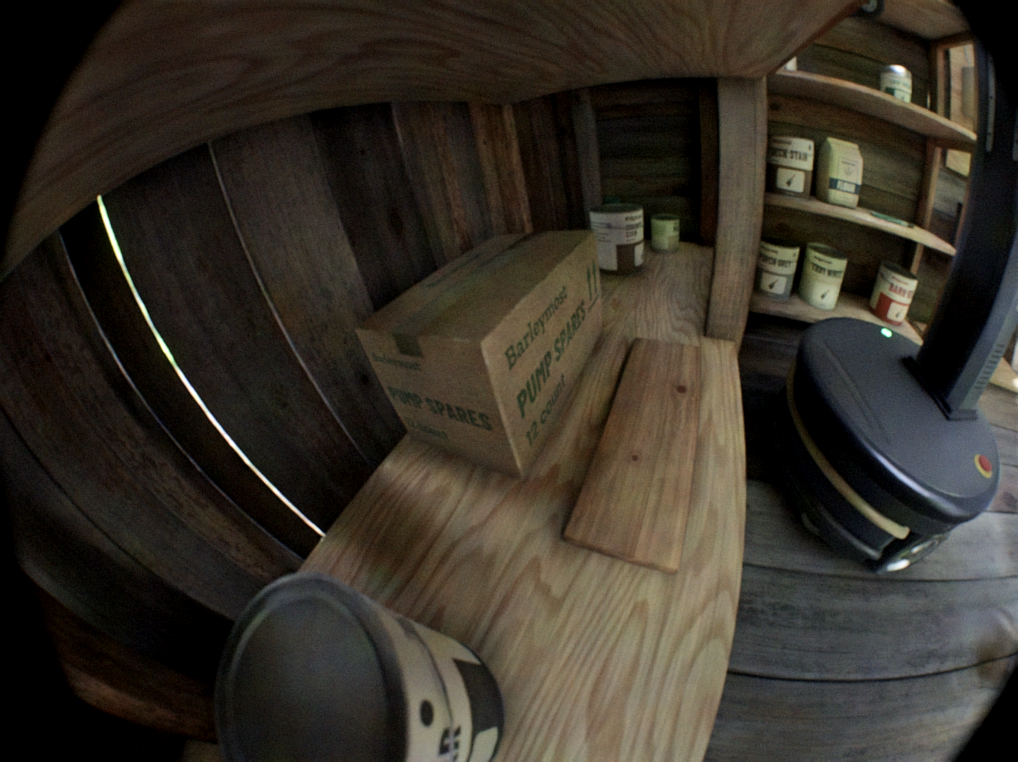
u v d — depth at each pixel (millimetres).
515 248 526
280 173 303
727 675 299
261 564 282
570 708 199
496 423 354
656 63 274
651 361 540
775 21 105
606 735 173
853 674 199
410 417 465
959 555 190
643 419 441
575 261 472
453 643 221
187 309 230
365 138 413
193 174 187
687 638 227
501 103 450
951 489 159
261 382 348
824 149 569
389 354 378
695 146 908
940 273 485
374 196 469
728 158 379
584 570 310
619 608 270
